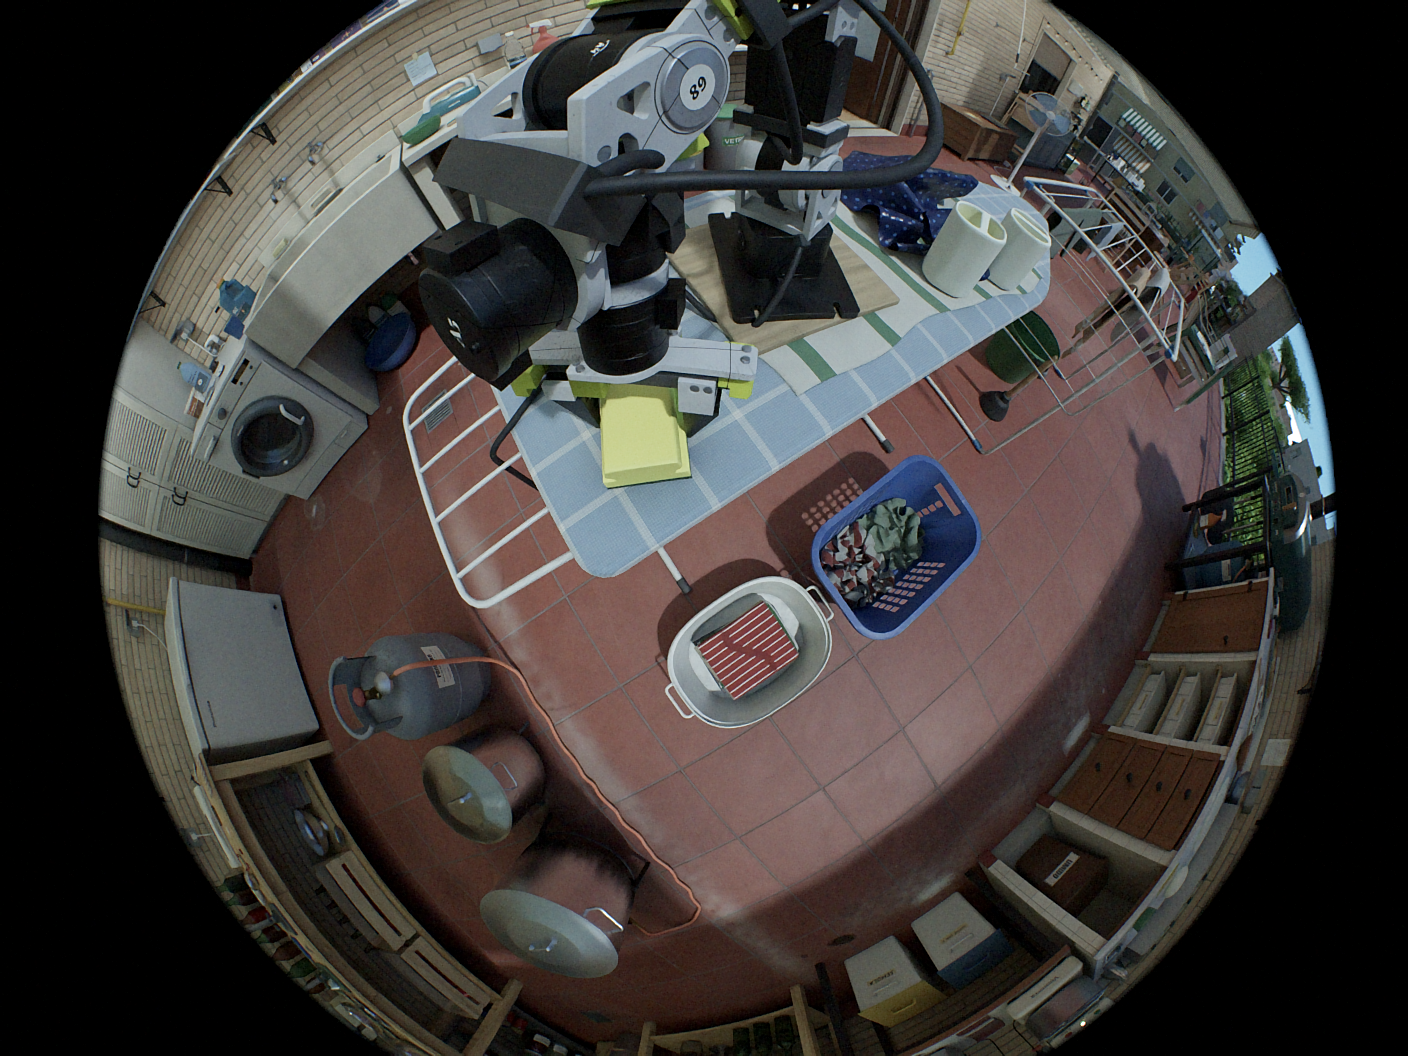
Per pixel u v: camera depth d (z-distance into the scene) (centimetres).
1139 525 121.0
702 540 119.6
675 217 13.3
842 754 107.2
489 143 6.9
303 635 110.1
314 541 118.7
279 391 72.5
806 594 102.0
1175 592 103.9
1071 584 116.3
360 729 59.1
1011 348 114.4
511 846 98.4
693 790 105.2
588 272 12.1
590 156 7.4
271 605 99.8
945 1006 44.5
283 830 51.6
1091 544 119.2
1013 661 111.5
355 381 113.3
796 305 32.8
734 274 33.5
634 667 112.6
